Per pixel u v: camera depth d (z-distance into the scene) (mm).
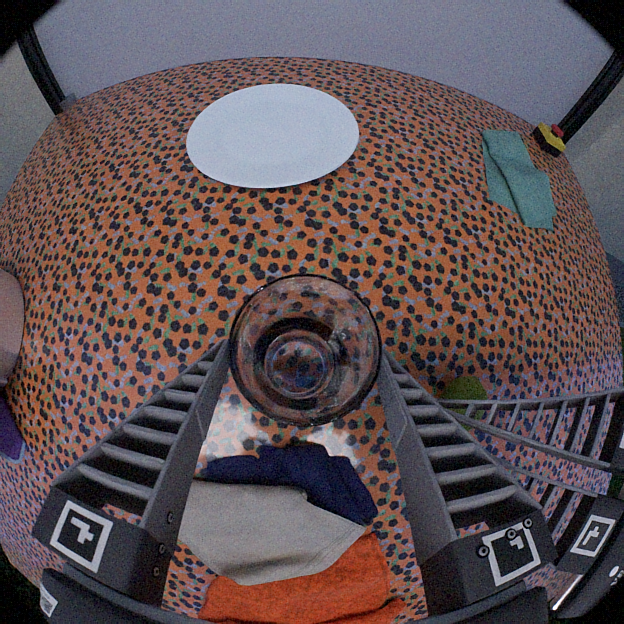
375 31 362
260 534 239
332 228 349
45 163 359
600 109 318
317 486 265
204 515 240
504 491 65
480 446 86
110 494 65
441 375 317
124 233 330
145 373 294
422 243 354
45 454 248
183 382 116
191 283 321
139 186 348
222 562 233
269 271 330
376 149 388
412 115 421
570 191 438
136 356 297
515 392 318
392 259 345
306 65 444
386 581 244
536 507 56
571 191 439
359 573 237
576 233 404
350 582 229
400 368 136
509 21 207
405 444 100
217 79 419
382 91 434
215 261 329
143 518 52
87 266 316
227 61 441
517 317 343
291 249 338
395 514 276
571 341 344
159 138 373
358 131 366
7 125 374
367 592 239
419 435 93
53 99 341
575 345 343
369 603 230
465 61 383
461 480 77
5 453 191
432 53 390
